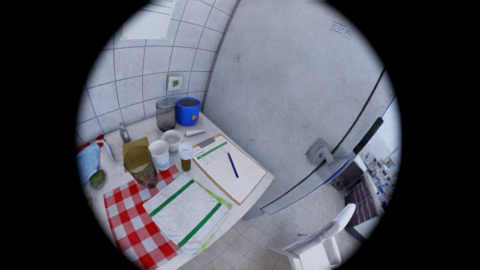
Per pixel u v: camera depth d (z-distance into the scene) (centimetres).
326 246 74.1
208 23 35.4
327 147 33.8
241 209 33.8
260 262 62.3
